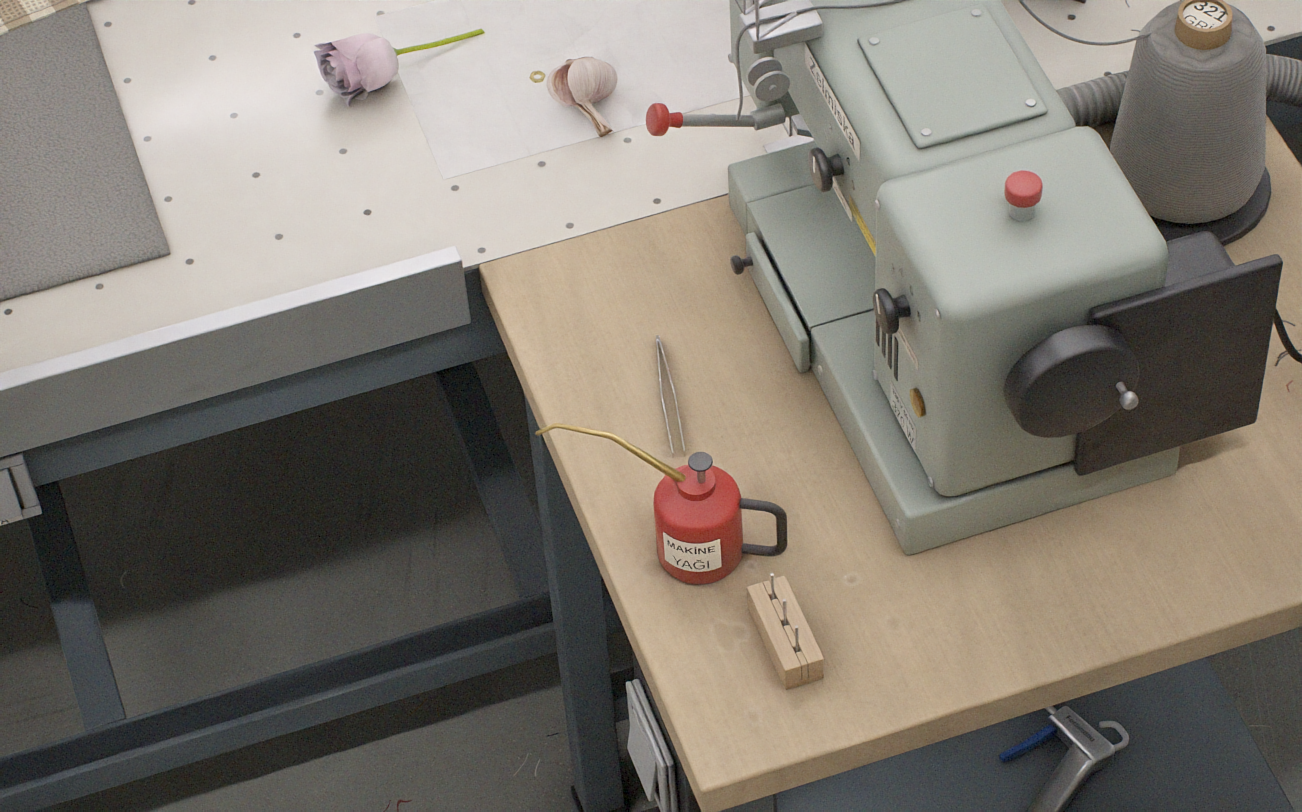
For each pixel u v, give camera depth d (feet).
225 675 10.659
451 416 10.555
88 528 11.084
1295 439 7.783
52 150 8.586
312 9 8.921
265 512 11.094
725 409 7.926
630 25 8.819
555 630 9.521
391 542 10.985
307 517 11.071
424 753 10.423
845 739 7.285
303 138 8.598
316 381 8.420
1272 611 7.464
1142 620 7.460
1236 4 8.766
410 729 10.486
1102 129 8.484
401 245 8.331
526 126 8.586
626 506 7.745
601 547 7.669
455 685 10.590
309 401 8.472
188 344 8.053
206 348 8.088
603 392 7.979
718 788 7.226
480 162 8.508
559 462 7.882
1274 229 8.227
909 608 7.512
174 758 9.765
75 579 10.128
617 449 7.860
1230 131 7.931
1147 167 8.063
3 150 8.595
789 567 7.605
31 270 8.308
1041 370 7.002
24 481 8.272
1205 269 7.457
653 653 7.463
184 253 8.347
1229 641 7.498
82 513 11.128
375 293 8.144
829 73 7.455
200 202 8.463
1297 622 7.538
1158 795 9.387
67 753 9.705
